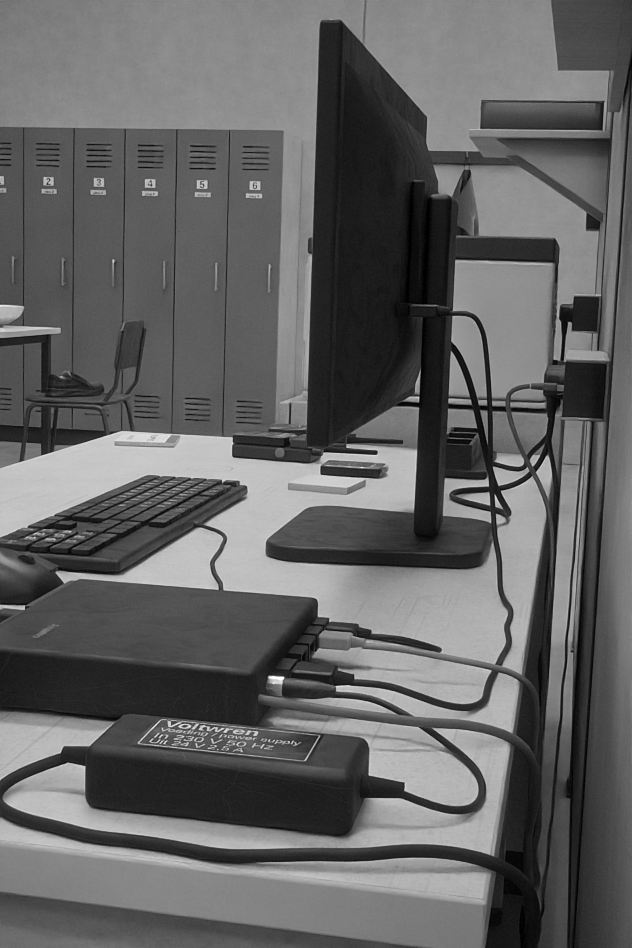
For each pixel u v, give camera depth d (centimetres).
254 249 717.6
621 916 65.8
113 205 729.8
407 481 168.8
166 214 724.6
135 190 726.2
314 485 157.6
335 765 60.0
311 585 109.2
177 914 57.0
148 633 78.5
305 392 211.2
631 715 68.0
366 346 105.1
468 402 206.2
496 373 204.8
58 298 743.6
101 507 131.4
